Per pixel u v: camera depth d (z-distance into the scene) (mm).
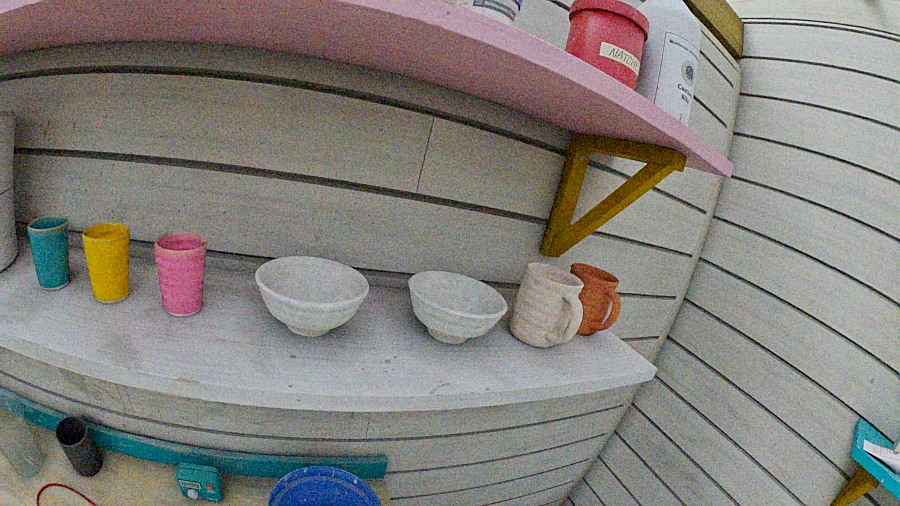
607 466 958
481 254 568
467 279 481
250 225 438
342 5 193
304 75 395
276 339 335
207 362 267
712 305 746
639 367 454
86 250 244
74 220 330
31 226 213
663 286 777
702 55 591
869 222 342
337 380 305
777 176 583
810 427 407
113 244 261
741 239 683
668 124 306
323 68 400
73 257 315
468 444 735
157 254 280
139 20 204
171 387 234
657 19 362
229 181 409
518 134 518
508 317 531
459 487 799
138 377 220
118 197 353
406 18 205
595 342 509
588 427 893
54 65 238
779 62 530
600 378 409
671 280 782
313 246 477
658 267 743
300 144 425
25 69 208
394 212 499
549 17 462
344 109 428
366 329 404
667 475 742
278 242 459
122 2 149
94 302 264
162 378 229
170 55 320
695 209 733
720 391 671
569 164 548
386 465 651
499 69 290
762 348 589
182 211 397
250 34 287
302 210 456
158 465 474
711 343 729
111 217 356
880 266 310
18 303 188
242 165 408
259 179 422
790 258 546
